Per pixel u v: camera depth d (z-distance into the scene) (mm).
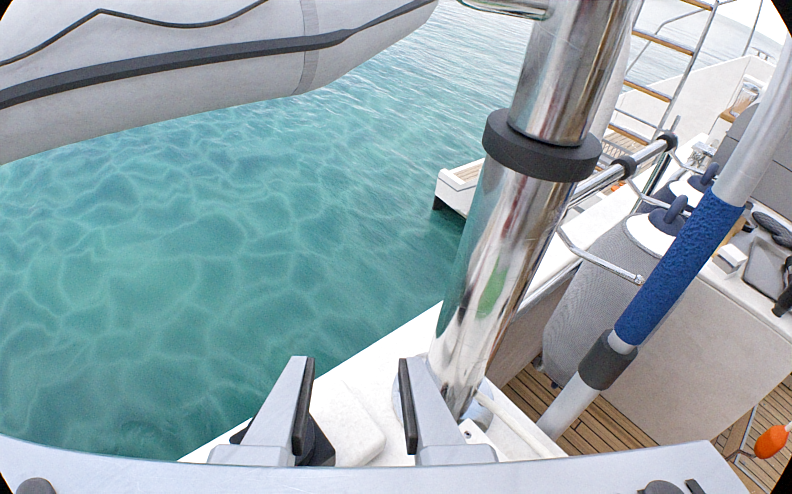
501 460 340
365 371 444
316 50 1047
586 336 712
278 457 67
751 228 1139
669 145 755
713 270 965
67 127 780
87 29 696
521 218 231
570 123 198
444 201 3602
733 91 2824
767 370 876
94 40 708
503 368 1132
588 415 1288
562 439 1215
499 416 387
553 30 177
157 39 787
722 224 226
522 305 702
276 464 66
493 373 1073
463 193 3358
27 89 652
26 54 619
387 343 477
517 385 1356
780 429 571
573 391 370
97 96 769
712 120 3035
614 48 175
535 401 1314
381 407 413
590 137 226
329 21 1035
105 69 737
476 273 271
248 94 1040
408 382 96
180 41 820
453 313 308
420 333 494
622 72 829
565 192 221
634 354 320
